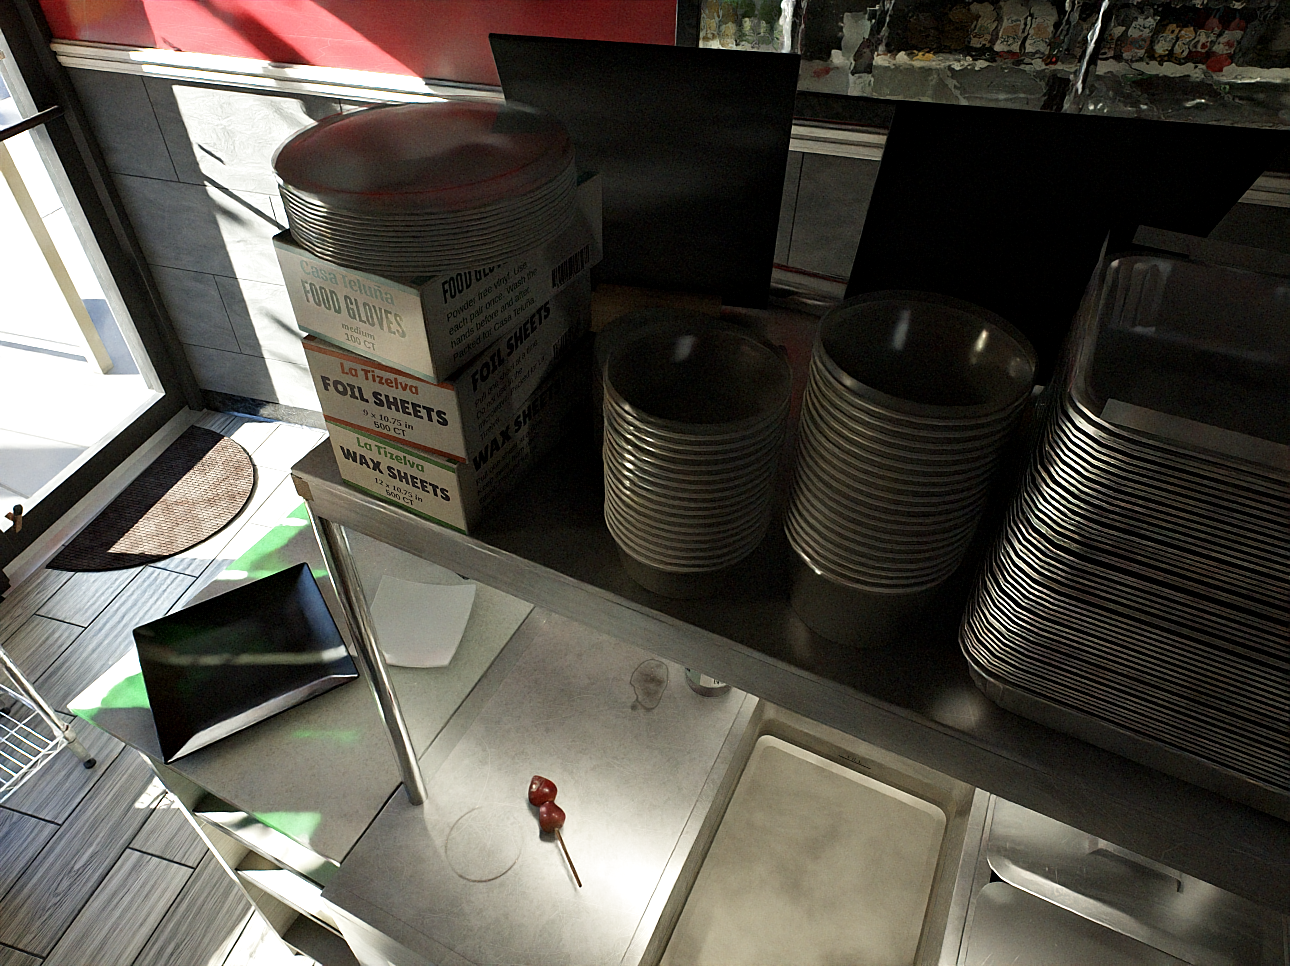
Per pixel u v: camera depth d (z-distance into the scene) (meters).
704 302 0.853
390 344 0.539
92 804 2.027
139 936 1.812
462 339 0.544
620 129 0.670
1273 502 0.351
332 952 1.701
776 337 0.846
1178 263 0.479
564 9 1.917
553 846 1.039
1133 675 0.440
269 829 1.335
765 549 0.630
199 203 2.559
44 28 2.288
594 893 0.998
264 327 2.828
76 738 2.033
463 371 0.552
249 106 2.296
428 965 0.957
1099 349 0.492
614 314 0.834
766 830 1.224
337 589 0.789
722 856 1.195
